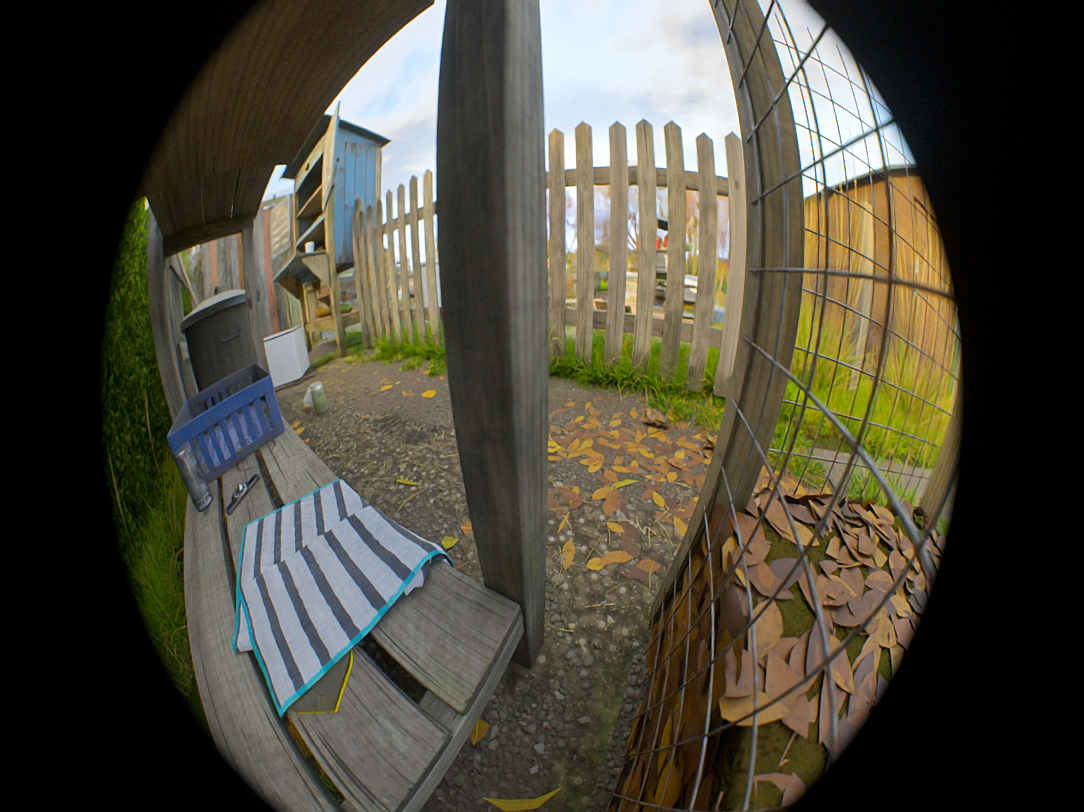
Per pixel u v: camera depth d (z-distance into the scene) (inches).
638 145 28.79
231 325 21.39
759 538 6.20
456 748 4.15
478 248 4.33
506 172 3.66
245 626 3.71
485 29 2.53
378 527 9.77
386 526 9.86
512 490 5.93
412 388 45.28
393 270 57.87
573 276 183.23
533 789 4.99
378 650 10.41
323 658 4.41
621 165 31.17
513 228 4.05
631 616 12.86
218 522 6.96
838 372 31.38
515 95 3.22
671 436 29.84
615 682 9.54
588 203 35.59
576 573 16.10
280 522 8.77
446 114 3.57
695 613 6.76
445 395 42.18
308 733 2.23
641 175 30.52
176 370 10.74
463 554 17.55
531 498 6.57
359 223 58.63
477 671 5.53
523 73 3.24
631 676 9.66
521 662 10.63
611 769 5.48
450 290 4.88
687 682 4.55
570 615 13.48
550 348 46.64
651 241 33.62
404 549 8.63
